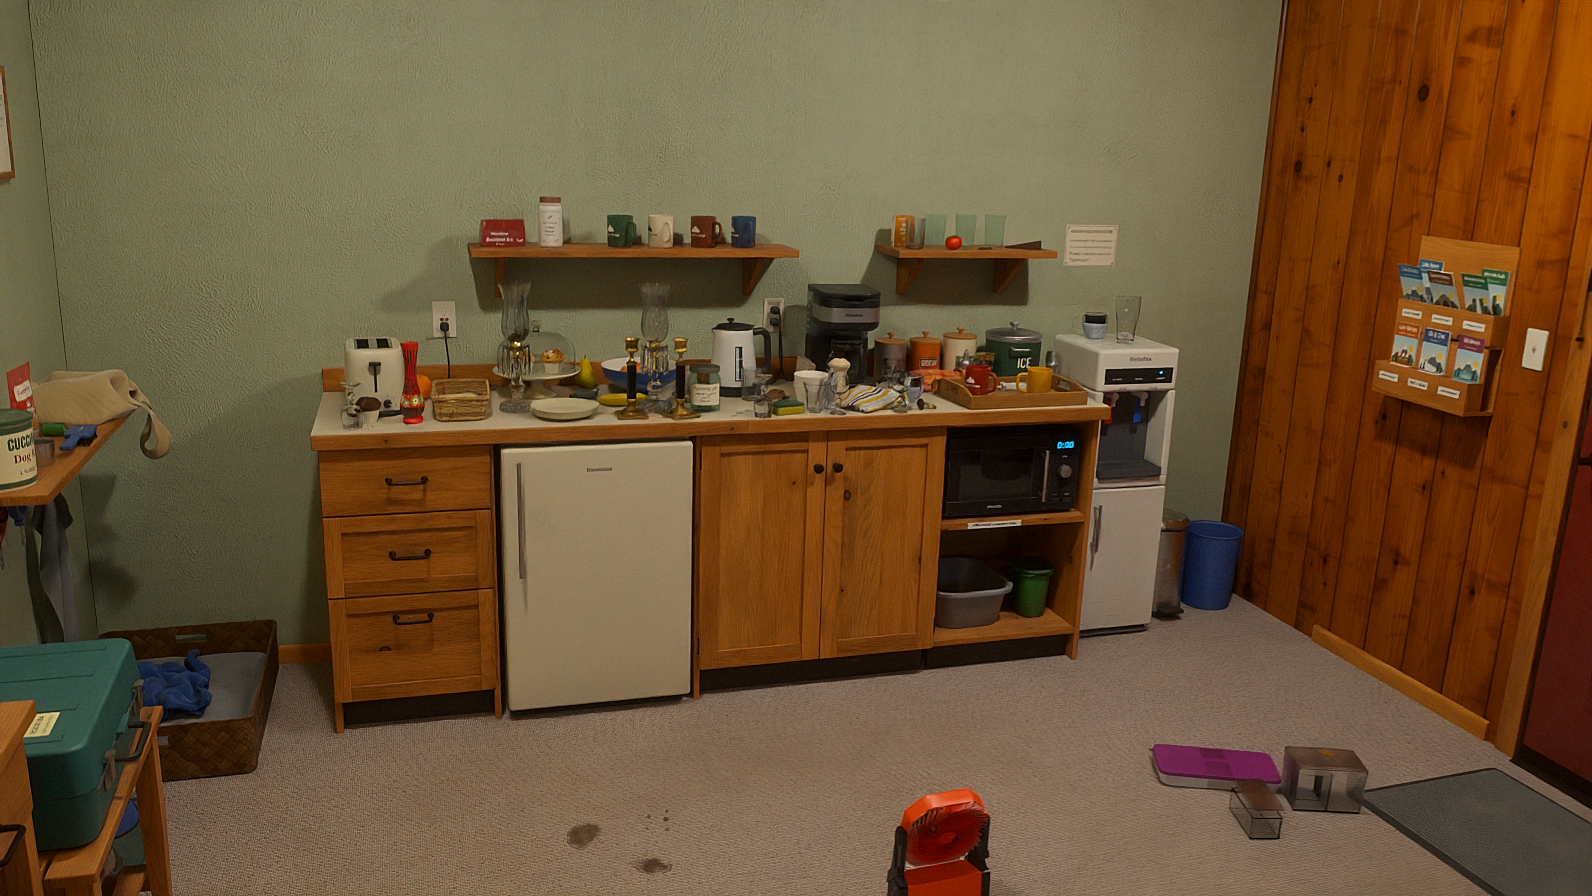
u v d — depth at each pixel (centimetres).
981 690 404.2
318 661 408.6
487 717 374.6
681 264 412.2
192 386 377.9
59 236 357.2
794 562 388.5
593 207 399.4
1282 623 468.5
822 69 409.4
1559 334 348.9
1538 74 351.2
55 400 315.8
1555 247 348.7
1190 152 456.2
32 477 265.5
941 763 356.5
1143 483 438.5
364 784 334.3
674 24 392.4
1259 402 477.8
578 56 386.5
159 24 351.3
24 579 318.6
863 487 388.9
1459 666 388.7
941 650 419.3
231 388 381.3
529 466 353.0
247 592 398.0
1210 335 478.4
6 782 175.6
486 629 364.2
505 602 362.0
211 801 323.0
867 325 400.0
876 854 310.4
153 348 372.0
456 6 372.8
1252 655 438.3
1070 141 441.4
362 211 379.6
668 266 411.1
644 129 397.9
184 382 376.9
